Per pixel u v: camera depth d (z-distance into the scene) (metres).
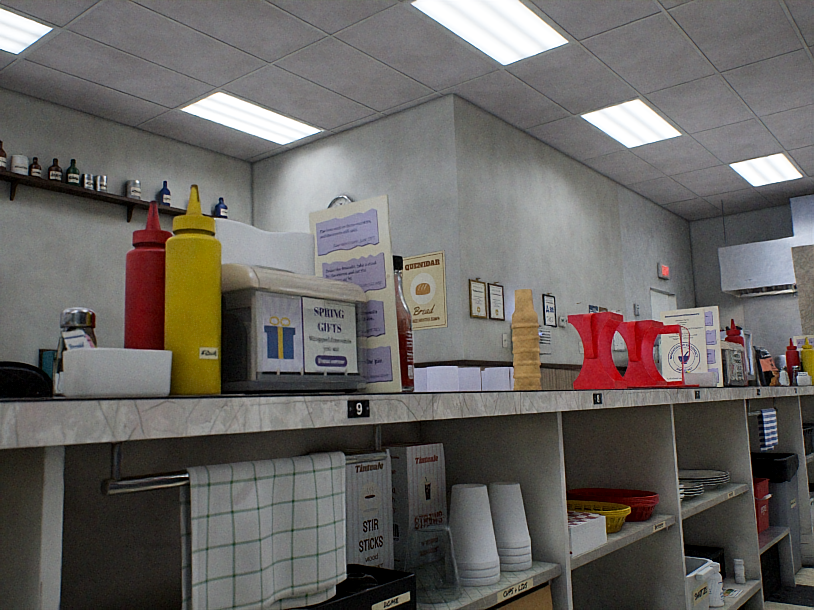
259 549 0.778
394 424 1.511
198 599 0.721
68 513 0.964
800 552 3.024
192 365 0.760
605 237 8.002
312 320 0.889
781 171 8.225
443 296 5.724
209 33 4.793
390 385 0.947
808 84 5.887
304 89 5.690
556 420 1.377
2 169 5.325
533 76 5.585
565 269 7.122
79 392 0.672
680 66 5.489
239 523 0.767
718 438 2.488
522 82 5.672
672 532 1.844
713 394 2.107
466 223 5.789
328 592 0.879
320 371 0.891
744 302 9.917
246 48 5.009
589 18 4.751
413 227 5.979
